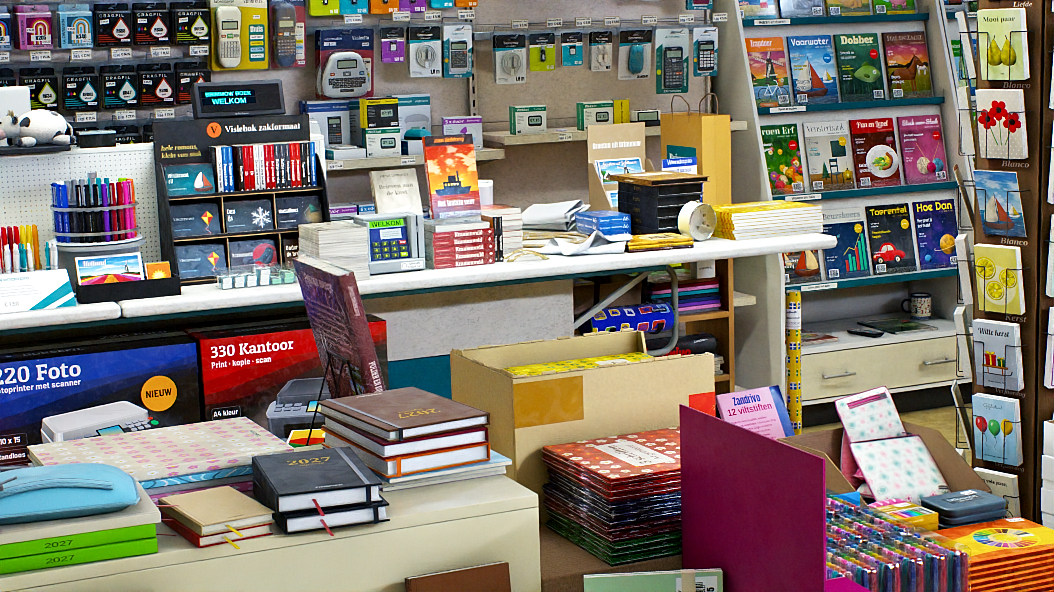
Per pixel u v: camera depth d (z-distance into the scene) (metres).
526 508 2.073
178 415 4.041
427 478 2.129
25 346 4.048
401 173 4.707
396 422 2.134
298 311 4.404
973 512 2.810
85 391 3.944
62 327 3.886
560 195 6.658
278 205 4.314
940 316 7.293
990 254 4.395
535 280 4.365
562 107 6.610
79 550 1.859
